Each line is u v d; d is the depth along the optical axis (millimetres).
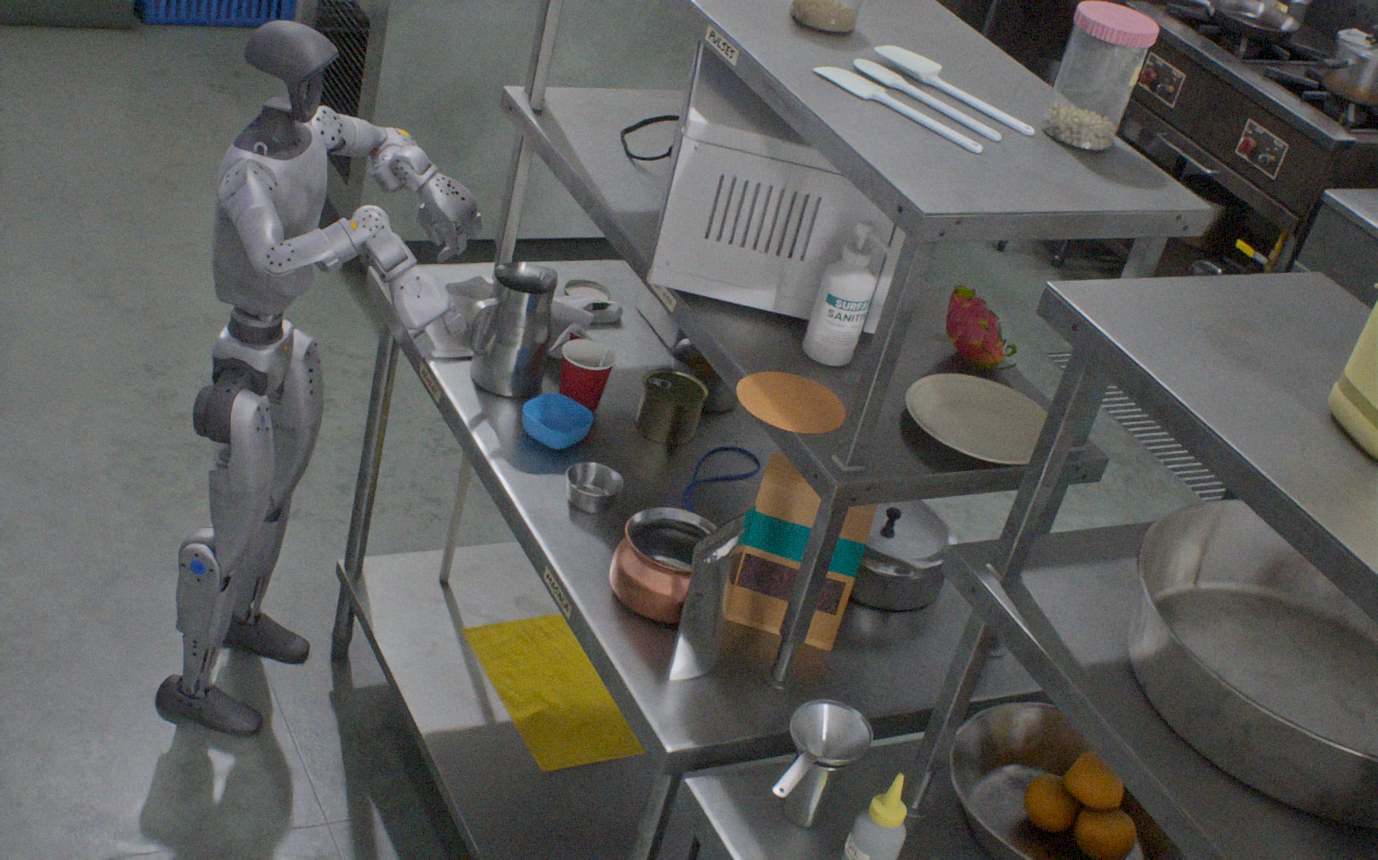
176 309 4672
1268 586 2269
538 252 5350
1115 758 1982
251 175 2875
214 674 3585
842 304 2517
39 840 3151
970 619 2234
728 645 2589
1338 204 4764
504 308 2942
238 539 3238
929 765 2332
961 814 2396
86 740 3368
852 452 2336
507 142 4909
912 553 2725
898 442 2434
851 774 2416
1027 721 2492
